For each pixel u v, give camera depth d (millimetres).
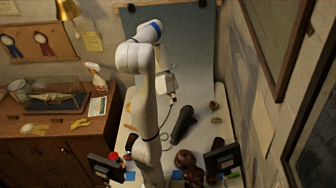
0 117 1564
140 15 1353
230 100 1506
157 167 1040
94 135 1410
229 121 1428
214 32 1410
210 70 1585
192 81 1611
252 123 997
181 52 1510
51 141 1485
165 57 993
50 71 1693
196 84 1608
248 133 1078
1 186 2003
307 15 487
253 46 925
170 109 1534
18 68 1684
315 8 472
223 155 909
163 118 1489
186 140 1365
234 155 924
